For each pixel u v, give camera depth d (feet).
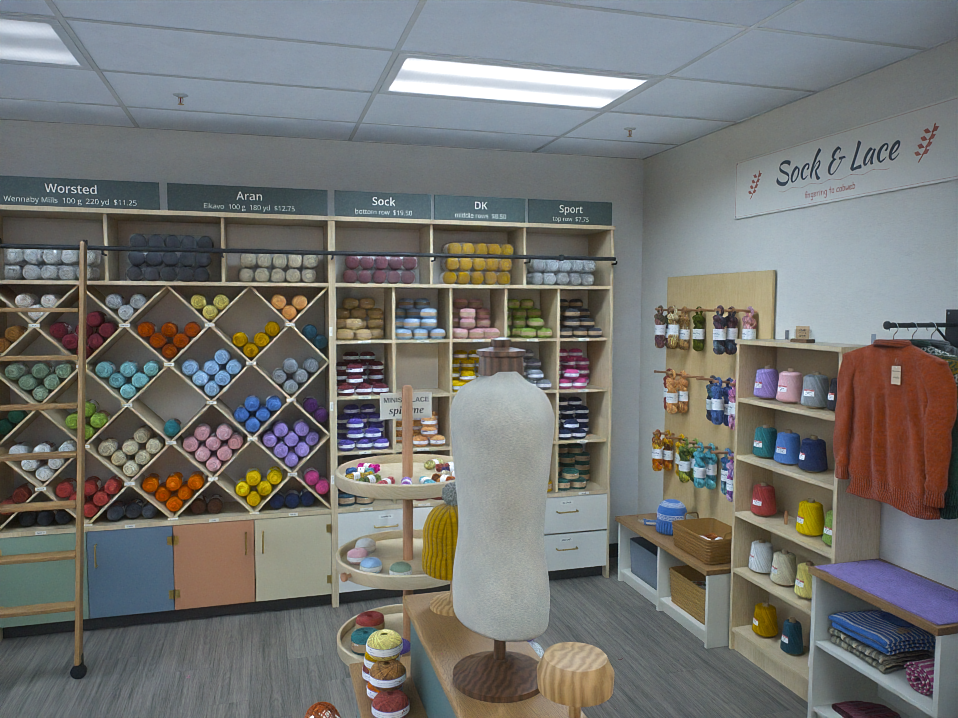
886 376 9.127
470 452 5.197
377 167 15.309
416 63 10.256
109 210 12.869
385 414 9.135
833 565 10.258
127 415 14.294
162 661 12.299
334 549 14.431
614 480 17.317
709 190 14.485
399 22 8.811
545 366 16.177
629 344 17.177
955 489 8.565
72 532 13.126
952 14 8.530
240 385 14.829
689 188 15.160
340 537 14.450
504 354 5.300
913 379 8.766
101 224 13.938
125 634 13.304
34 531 12.958
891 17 8.622
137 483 13.704
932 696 8.822
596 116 13.106
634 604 14.689
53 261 13.048
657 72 10.672
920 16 8.591
